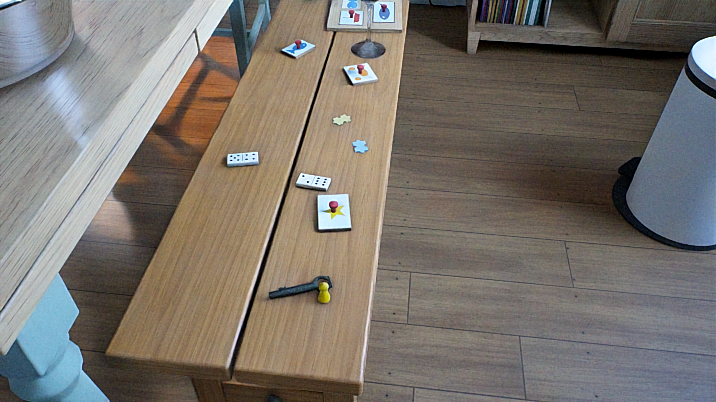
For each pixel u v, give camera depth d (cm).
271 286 73.7
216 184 87.9
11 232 38.4
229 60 204.3
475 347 119.8
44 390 55.0
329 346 67.3
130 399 111.1
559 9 210.5
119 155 50.3
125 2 64.0
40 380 54.7
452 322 124.3
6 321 37.5
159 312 70.7
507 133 173.6
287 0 135.0
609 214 148.5
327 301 71.8
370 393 112.2
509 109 182.8
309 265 76.3
